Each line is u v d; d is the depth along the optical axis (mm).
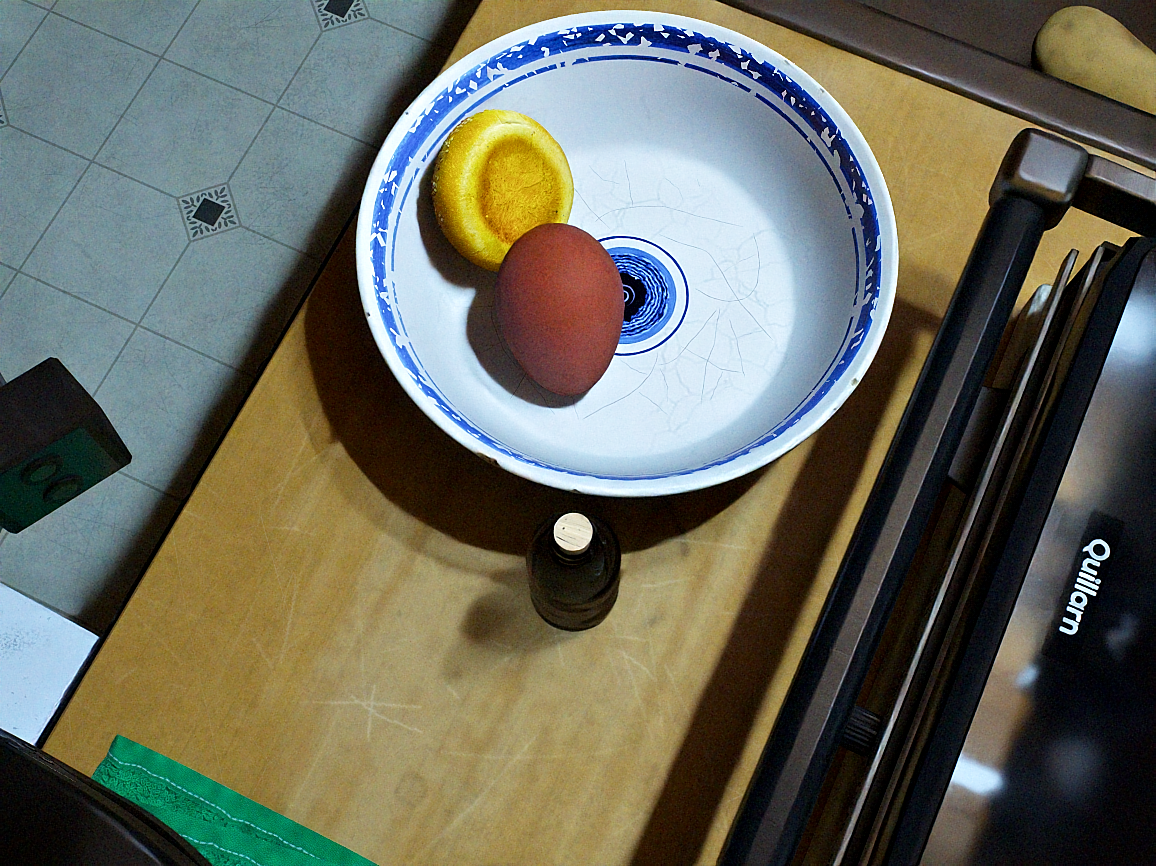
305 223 1726
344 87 1792
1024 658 504
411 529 651
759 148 684
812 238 672
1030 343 606
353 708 623
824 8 746
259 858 591
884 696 596
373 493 657
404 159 645
